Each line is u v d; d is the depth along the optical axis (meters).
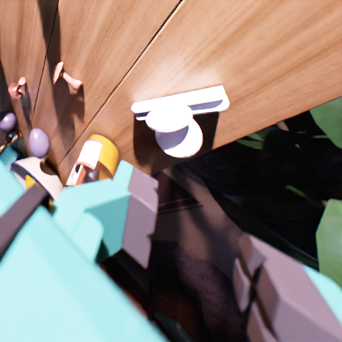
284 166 0.769
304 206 0.798
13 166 0.559
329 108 0.227
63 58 0.270
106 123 0.280
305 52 0.118
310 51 0.117
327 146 0.653
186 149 0.146
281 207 0.862
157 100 0.196
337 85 0.116
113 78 0.229
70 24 0.230
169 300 1.628
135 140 0.258
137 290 2.652
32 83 0.365
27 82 0.376
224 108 0.145
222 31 0.139
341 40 0.107
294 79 0.127
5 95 0.489
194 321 1.525
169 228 1.521
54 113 0.368
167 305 1.620
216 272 1.401
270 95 0.140
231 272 1.302
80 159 0.273
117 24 0.190
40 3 0.245
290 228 0.816
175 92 0.186
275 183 0.823
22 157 0.667
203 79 0.164
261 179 0.854
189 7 0.145
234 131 0.169
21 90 0.412
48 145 0.415
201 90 0.165
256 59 0.135
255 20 0.125
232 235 1.132
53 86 0.322
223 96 0.144
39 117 0.421
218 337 1.906
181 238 1.483
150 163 0.261
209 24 0.142
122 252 2.477
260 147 0.379
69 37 0.242
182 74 0.173
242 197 0.965
